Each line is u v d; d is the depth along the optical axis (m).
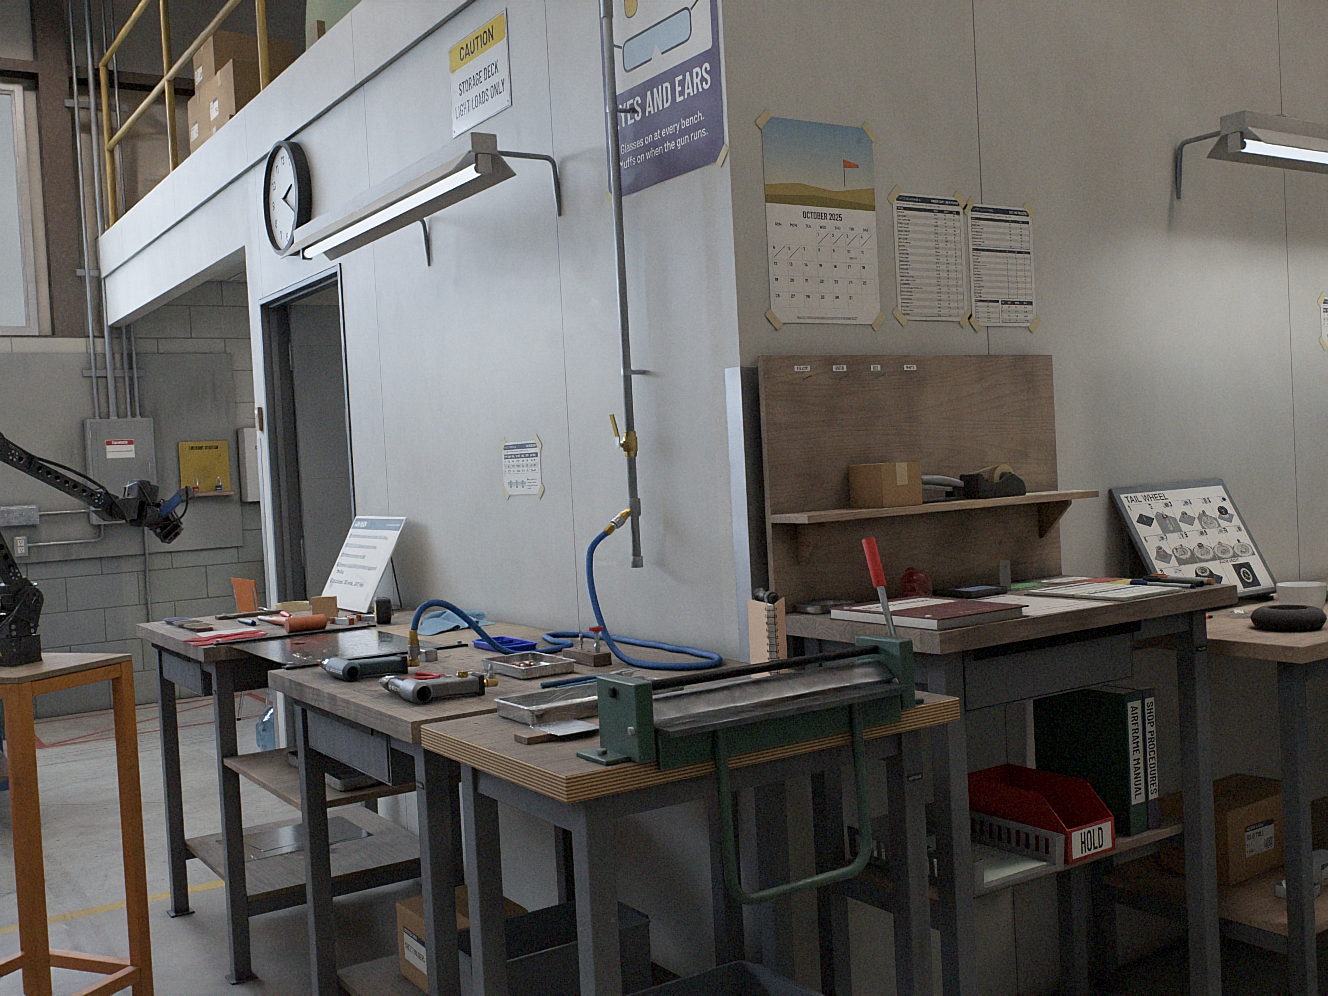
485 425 3.629
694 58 2.702
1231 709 3.534
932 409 2.870
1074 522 3.189
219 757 3.468
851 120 2.803
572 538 3.256
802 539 2.645
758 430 2.660
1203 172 3.478
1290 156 3.167
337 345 5.384
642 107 2.875
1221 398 3.517
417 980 2.814
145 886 3.268
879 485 2.652
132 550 7.961
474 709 2.310
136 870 3.243
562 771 1.806
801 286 2.724
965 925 2.339
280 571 5.315
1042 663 2.466
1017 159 3.085
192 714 7.571
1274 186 3.656
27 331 7.774
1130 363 3.309
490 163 2.875
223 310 8.283
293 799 2.964
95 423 7.740
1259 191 3.616
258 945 3.742
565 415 3.248
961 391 2.919
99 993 3.127
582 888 1.859
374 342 4.282
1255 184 3.606
